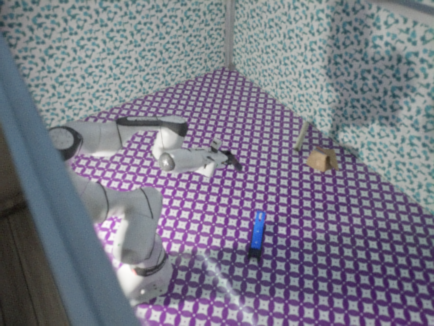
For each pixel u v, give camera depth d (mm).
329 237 1360
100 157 1680
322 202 1484
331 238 1357
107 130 1065
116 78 1870
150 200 1020
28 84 1607
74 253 254
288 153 1702
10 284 1929
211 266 1271
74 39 1608
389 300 1178
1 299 1869
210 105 1990
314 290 1206
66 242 261
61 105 1774
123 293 224
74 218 266
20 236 2154
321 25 1530
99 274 233
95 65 1752
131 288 1140
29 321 1786
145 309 1159
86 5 1547
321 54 1600
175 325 1122
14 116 359
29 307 1837
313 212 1446
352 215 1436
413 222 1410
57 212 281
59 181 293
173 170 1127
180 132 1165
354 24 1385
